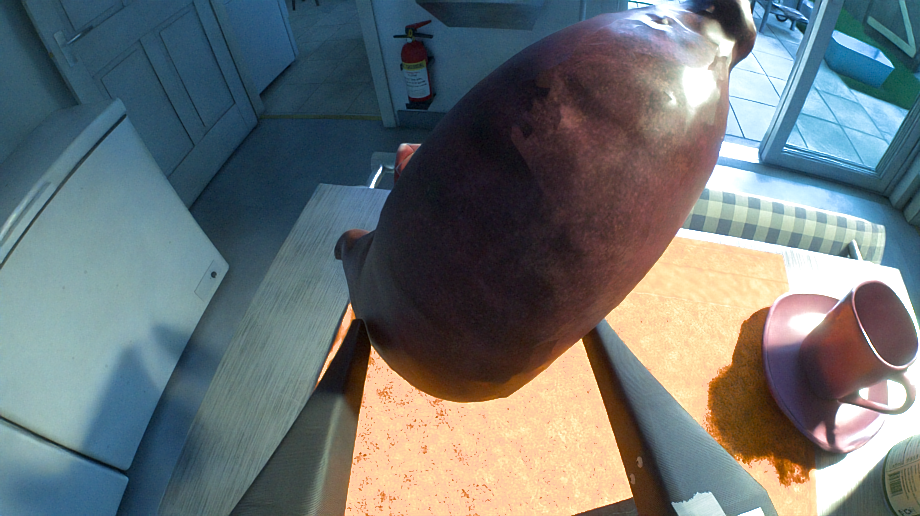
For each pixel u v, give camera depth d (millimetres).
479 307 85
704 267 351
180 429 1164
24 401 675
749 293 329
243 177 1941
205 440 287
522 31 1526
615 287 85
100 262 937
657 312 328
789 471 231
